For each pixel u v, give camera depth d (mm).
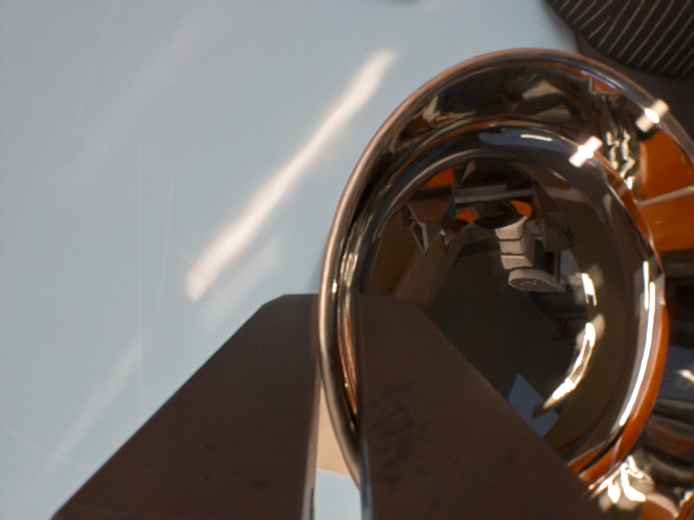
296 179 275
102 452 269
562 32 288
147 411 271
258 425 61
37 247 263
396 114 92
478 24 283
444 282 129
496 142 140
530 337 139
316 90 275
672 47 235
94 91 263
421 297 127
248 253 274
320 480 282
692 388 137
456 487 53
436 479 54
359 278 120
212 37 268
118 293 268
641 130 131
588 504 51
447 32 281
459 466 56
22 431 264
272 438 59
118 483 52
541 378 139
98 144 264
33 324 263
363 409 68
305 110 275
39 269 263
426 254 129
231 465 55
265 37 271
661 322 151
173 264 270
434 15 280
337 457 267
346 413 84
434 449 58
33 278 263
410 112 94
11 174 260
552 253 145
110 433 269
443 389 70
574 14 258
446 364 76
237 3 269
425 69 281
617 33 245
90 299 266
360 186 89
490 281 135
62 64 261
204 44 268
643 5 223
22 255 262
